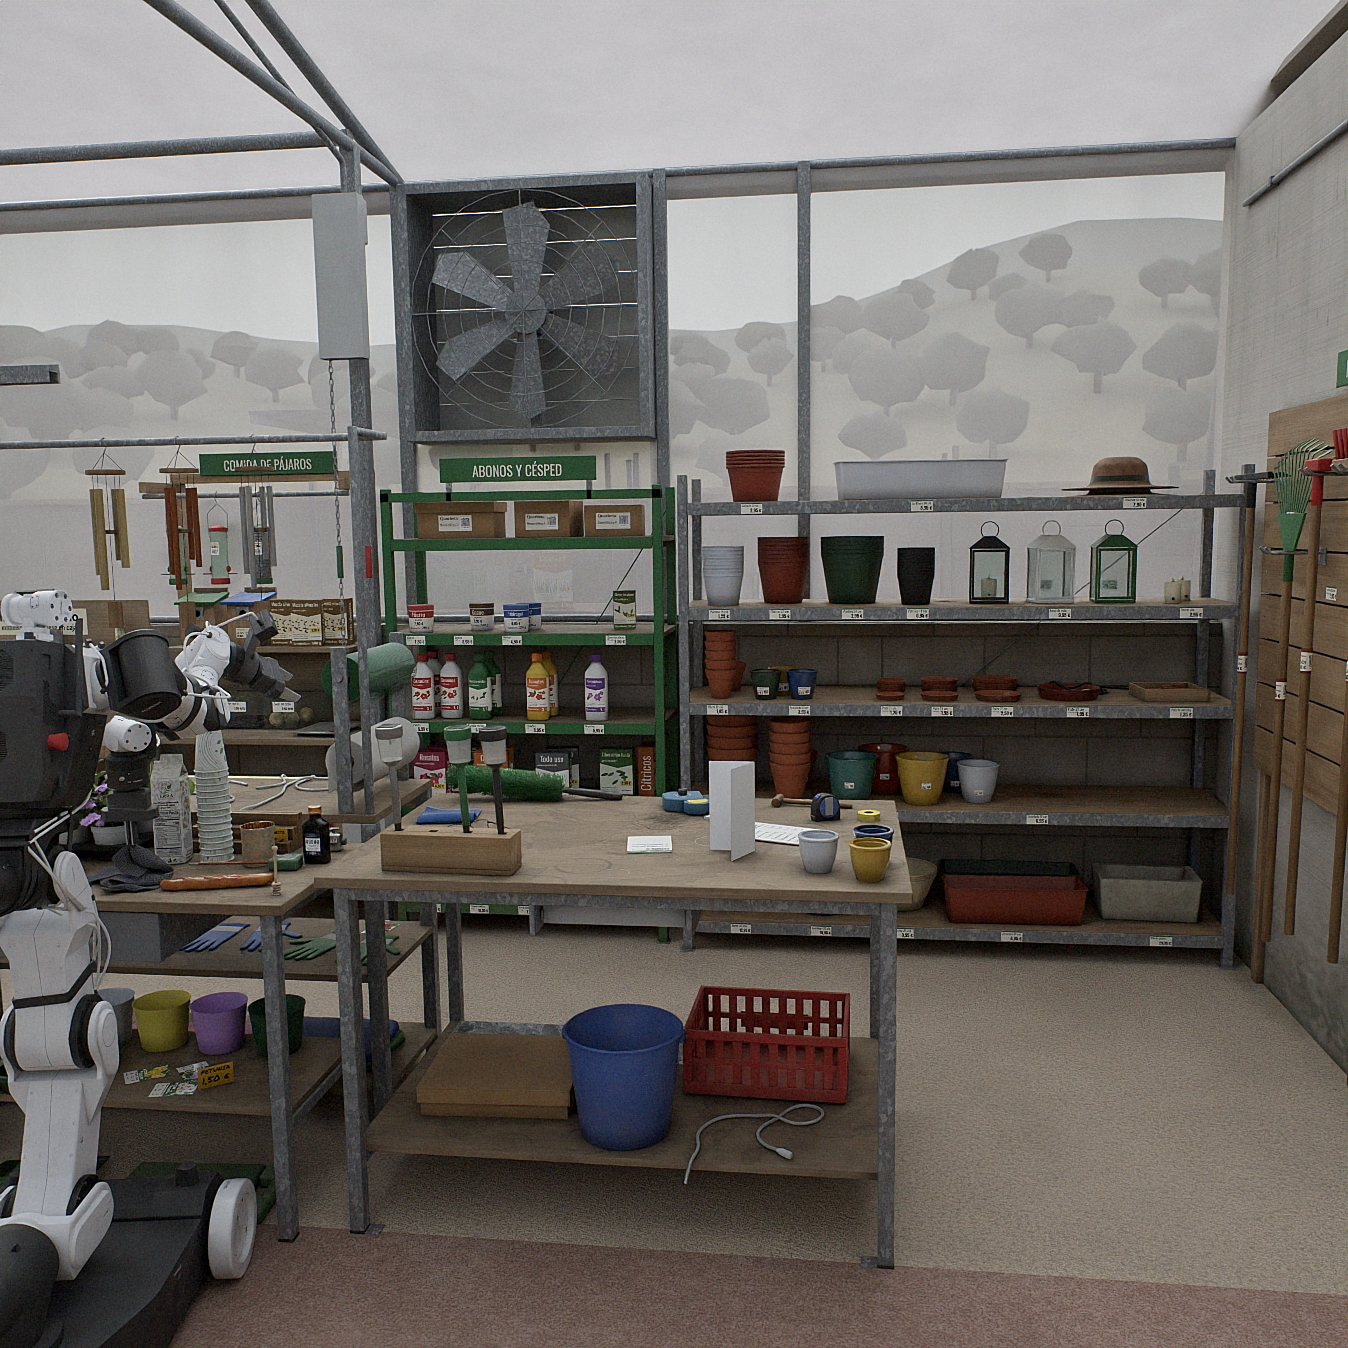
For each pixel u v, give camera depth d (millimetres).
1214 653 4701
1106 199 4640
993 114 4412
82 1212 2307
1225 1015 3953
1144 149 4589
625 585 5072
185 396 5222
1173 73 4135
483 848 2655
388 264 5033
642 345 4771
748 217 4821
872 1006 3337
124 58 4113
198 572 5313
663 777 4628
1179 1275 2602
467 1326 2468
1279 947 4063
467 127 4552
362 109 4430
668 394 4932
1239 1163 3049
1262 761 4101
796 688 4521
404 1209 2895
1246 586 3974
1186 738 4755
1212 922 4497
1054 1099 3398
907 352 4806
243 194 5061
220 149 4547
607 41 3988
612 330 5094
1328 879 3658
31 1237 2201
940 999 4117
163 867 2811
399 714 3600
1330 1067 3571
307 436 3307
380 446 5136
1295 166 3896
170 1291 2378
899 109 4391
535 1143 2797
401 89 4294
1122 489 4333
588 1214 2863
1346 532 3427
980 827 4905
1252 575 4341
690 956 4559
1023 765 4851
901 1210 2862
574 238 5067
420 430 4995
